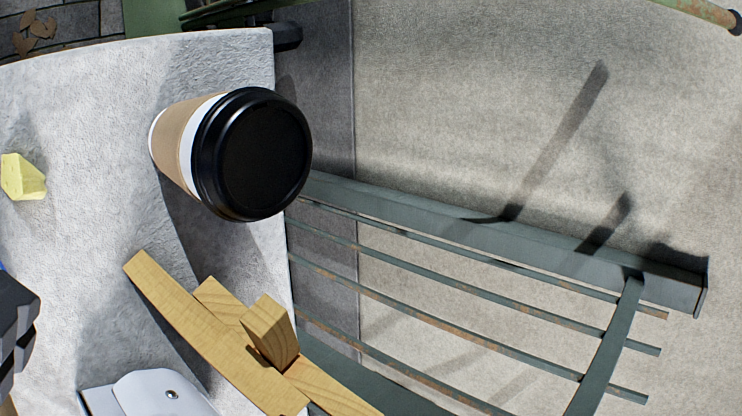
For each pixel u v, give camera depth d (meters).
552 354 0.881
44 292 0.208
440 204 0.966
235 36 0.277
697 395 0.620
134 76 0.231
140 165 0.249
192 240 0.290
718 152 0.532
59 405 0.219
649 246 0.673
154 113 0.248
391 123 1.033
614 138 0.678
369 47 1.011
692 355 0.627
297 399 0.187
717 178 0.544
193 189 0.195
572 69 0.698
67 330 0.224
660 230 0.650
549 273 0.845
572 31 0.673
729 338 0.559
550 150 0.778
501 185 0.876
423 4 0.873
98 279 0.239
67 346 0.224
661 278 0.607
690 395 0.633
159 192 0.263
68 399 0.225
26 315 0.052
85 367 0.236
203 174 0.179
